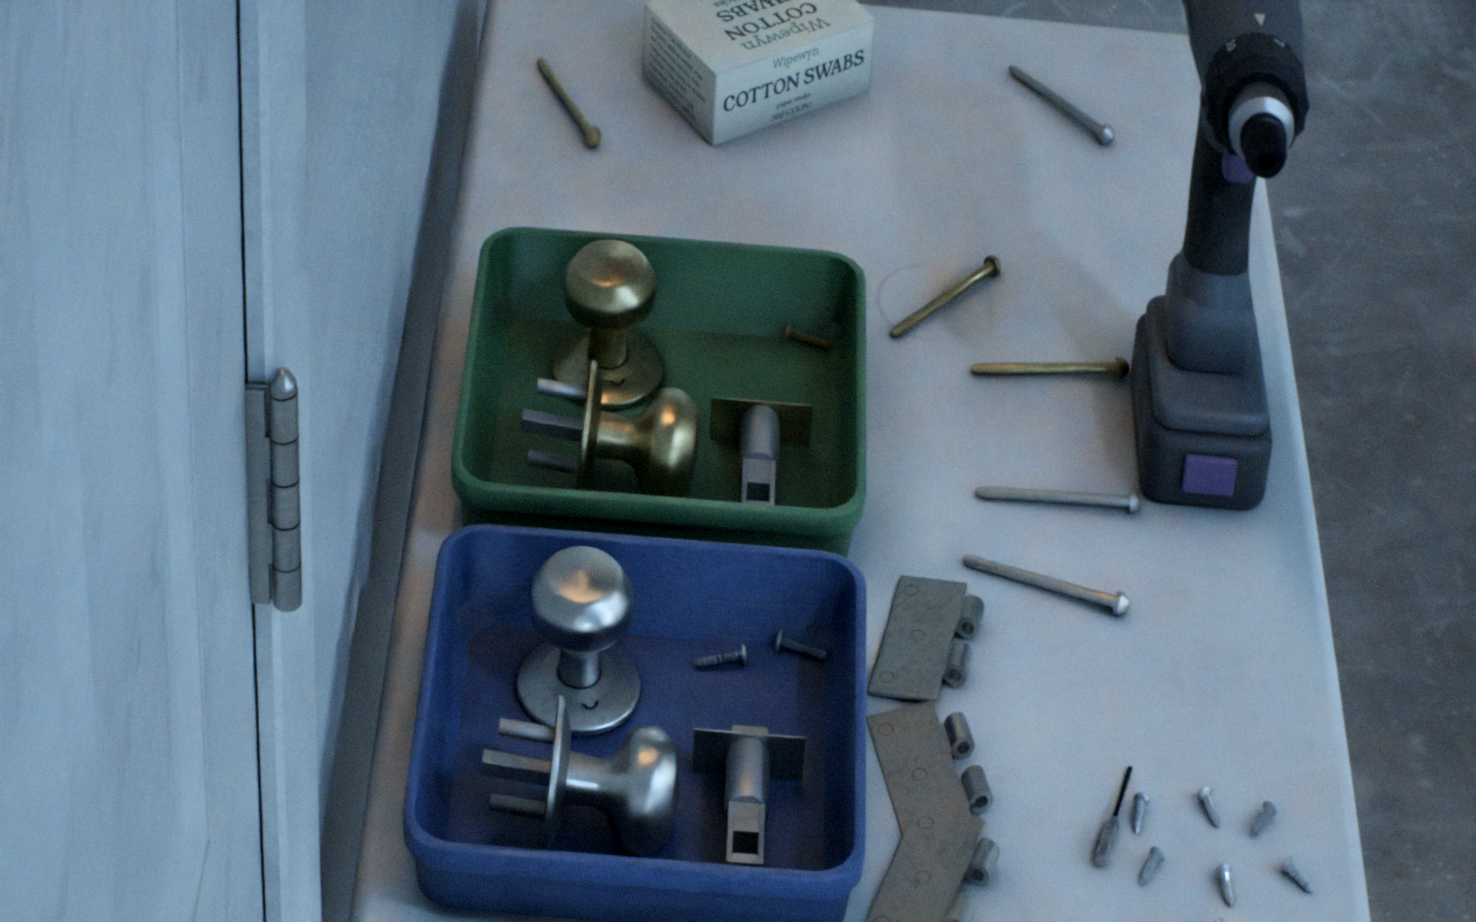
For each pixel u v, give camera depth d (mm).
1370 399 3315
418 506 1868
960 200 2097
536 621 1725
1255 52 1744
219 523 1283
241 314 1310
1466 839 2887
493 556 1787
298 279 1359
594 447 1839
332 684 1721
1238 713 1784
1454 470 3245
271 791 1453
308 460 1428
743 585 1789
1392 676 3031
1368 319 3409
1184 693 1792
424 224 2109
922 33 2230
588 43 2199
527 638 1791
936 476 1907
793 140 2133
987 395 1961
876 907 1669
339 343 1665
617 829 1661
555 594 1715
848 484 1862
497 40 2197
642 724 1750
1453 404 3318
